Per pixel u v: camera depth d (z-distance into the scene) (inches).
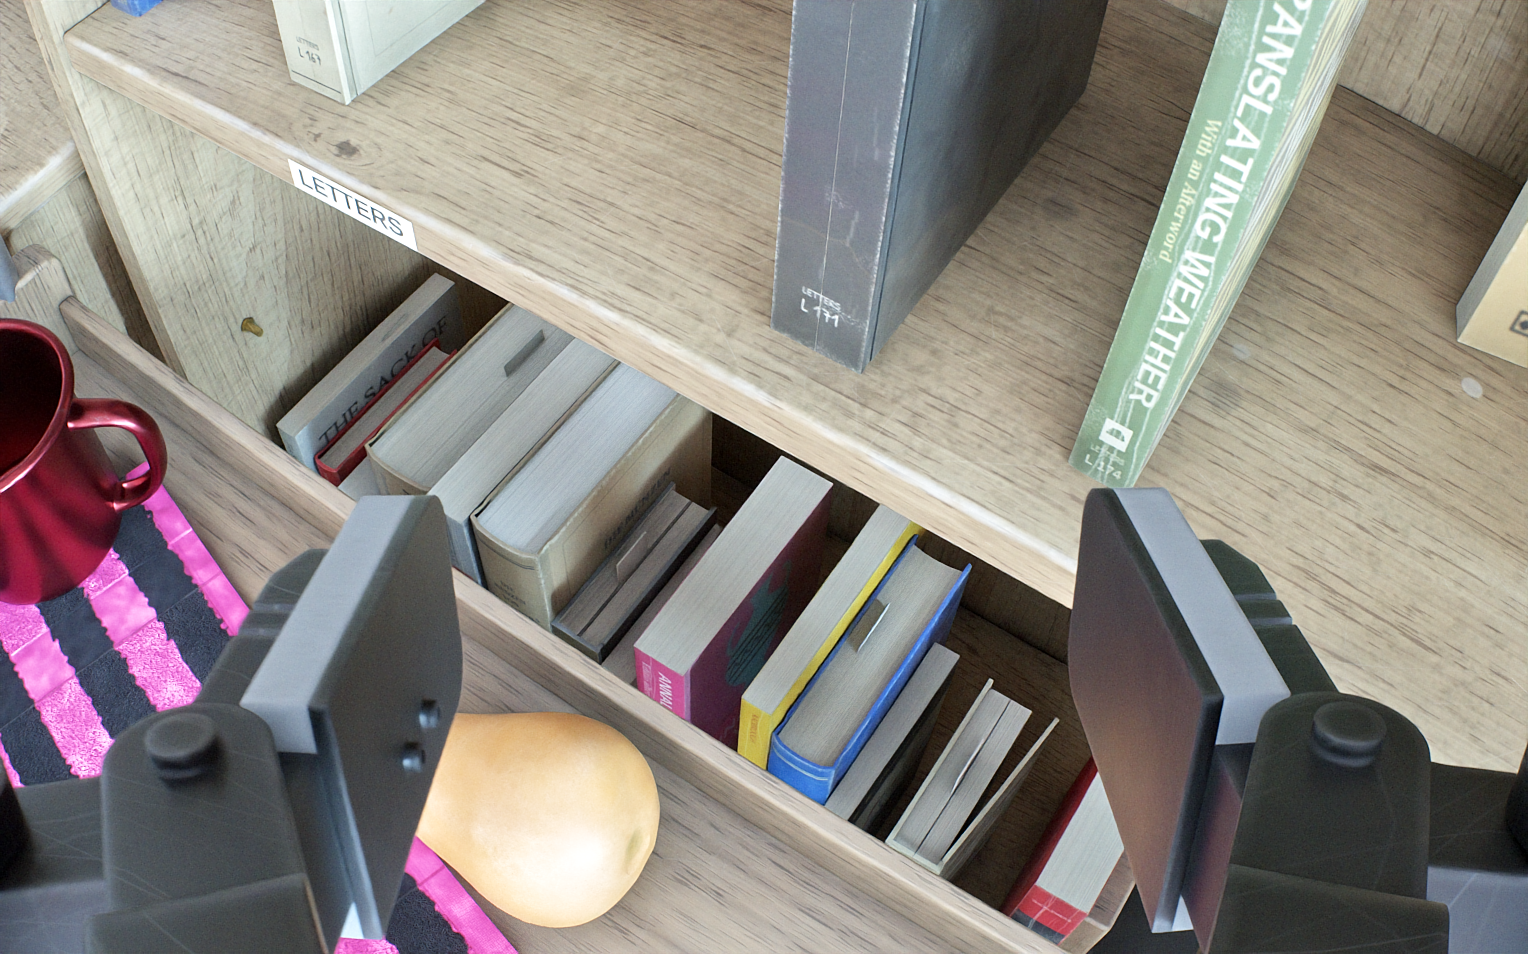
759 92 17.46
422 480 26.25
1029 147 16.49
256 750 3.13
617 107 17.20
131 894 2.61
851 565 25.37
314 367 29.33
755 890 16.82
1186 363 12.06
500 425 26.43
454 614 4.91
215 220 24.08
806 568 28.40
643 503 28.01
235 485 20.18
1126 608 4.15
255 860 2.75
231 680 3.78
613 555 27.65
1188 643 3.60
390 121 16.99
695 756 16.74
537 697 18.33
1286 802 2.86
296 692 3.45
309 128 16.91
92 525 18.23
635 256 15.61
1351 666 12.71
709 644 24.75
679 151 16.71
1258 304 15.58
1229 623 3.69
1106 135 17.27
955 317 15.22
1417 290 15.91
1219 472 14.08
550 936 16.31
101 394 21.15
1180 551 4.10
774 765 25.00
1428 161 17.53
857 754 25.51
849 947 16.39
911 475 13.95
